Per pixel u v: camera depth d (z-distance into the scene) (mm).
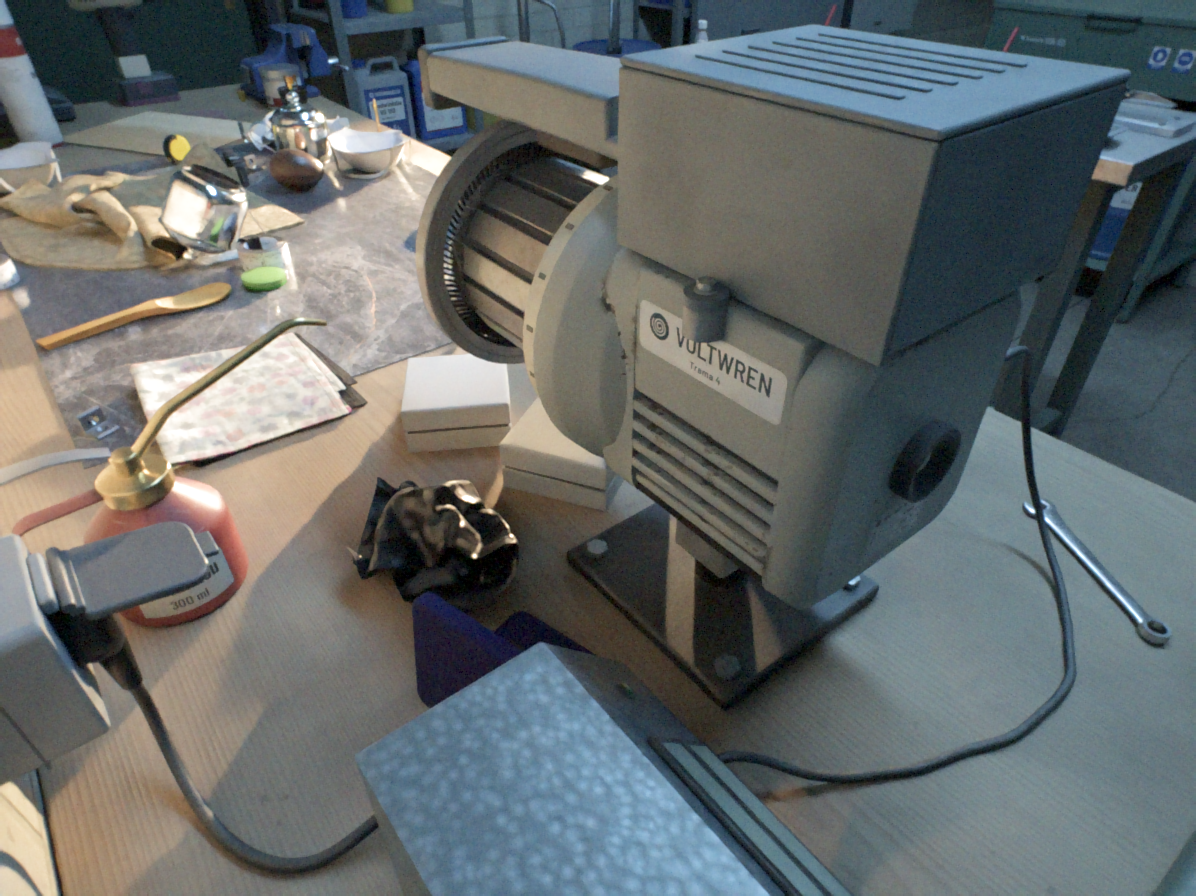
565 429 448
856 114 249
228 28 2690
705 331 322
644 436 419
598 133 398
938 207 249
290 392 713
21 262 973
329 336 816
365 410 705
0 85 1286
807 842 390
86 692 332
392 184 1216
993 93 264
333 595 524
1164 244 2552
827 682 466
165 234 978
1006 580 532
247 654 485
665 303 352
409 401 638
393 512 529
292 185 1172
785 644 474
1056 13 2511
